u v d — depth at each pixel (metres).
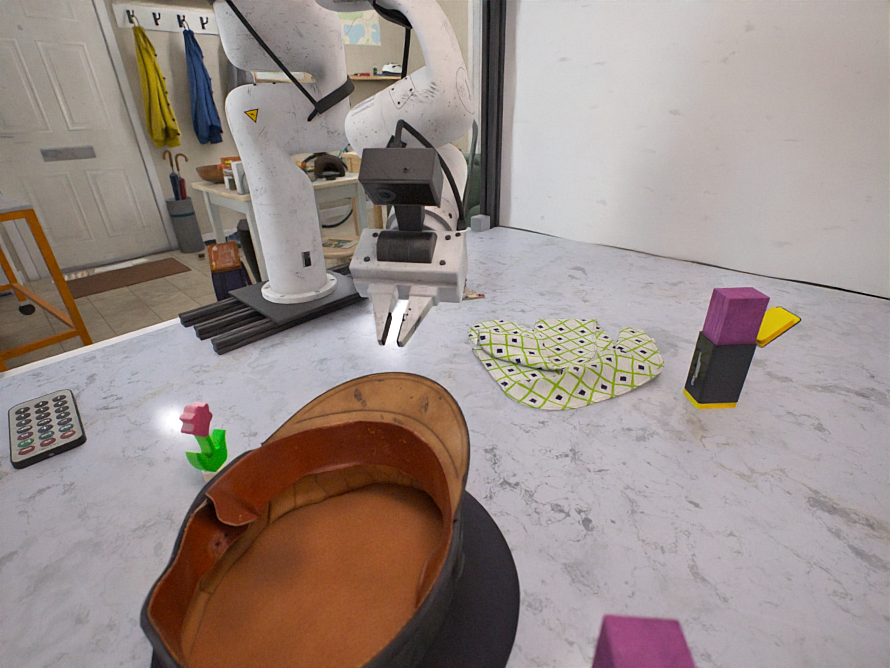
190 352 0.631
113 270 3.316
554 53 0.964
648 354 0.573
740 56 0.755
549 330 0.651
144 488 0.405
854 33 0.655
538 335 0.616
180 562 0.265
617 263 0.920
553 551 0.337
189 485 0.407
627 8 0.841
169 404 0.520
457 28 4.237
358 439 0.365
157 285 3.022
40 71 2.894
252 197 0.667
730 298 0.428
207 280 3.084
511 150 1.127
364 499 0.383
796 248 0.792
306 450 0.358
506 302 0.757
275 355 0.617
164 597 0.251
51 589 0.321
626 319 0.687
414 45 4.667
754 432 0.450
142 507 0.386
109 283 3.066
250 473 0.334
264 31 0.555
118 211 3.412
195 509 0.293
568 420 0.475
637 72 0.870
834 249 0.762
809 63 0.697
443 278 0.417
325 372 0.574
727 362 0.458
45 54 2.887
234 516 0.298
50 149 3.033
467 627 0.270
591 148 0.972
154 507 0.385
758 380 0.531
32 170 3.007
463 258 0.437
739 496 0.379
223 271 2.082
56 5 2.855
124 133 3.299
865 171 0.703
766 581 0.312
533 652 0.276
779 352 0.587
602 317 0.695
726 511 0.366
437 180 0.389
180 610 0.265
